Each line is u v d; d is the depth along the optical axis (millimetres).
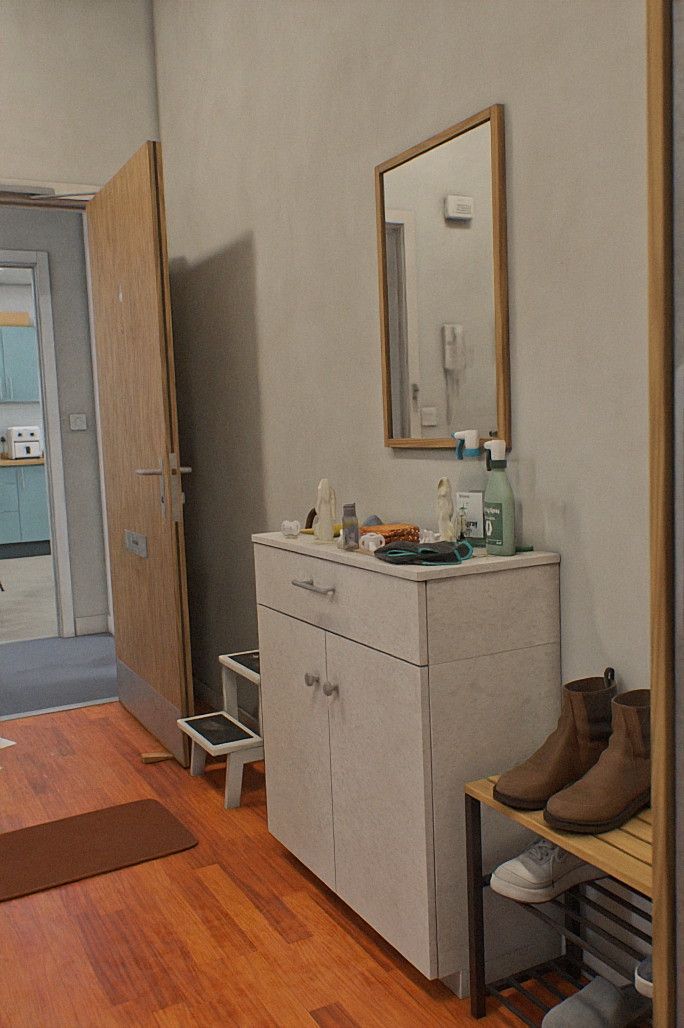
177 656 3112
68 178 3705
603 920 1852
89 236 3727
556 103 1777
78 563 5267
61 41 3656
